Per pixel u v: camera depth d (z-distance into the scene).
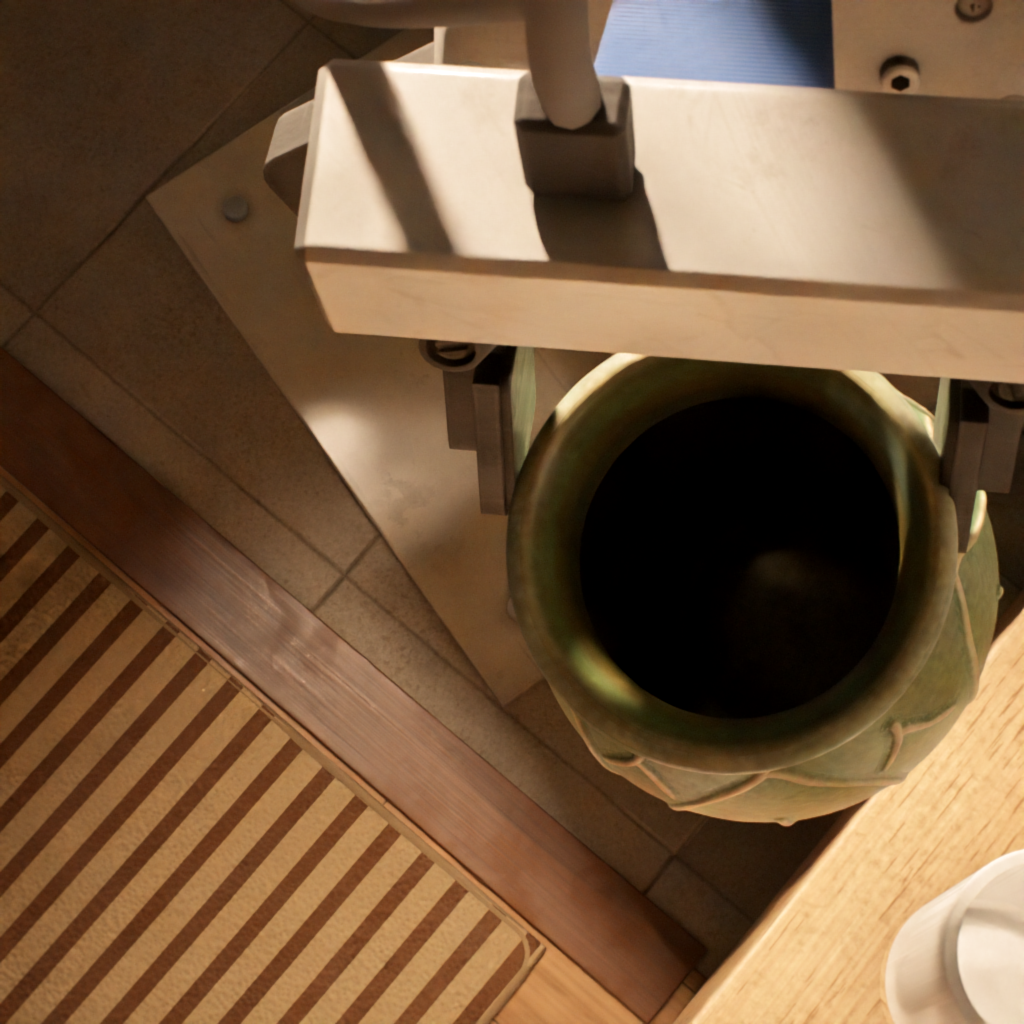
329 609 1.783
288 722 1.761
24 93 1.890
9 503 1.798
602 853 1.736
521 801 1.741
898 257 0.268
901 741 0.494
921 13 0.361
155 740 1.752
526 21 0.236
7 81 1.893
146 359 1.833
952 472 0.453
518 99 0.258
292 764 1.748
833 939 0.799
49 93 1.890
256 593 1.781
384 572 1.790
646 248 0.271
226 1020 1.701
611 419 0.479
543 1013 1.707
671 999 1.709
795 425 0.566
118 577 1.785
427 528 1.784
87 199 1.867
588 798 1.746
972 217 0.268
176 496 1.801
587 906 1.721
